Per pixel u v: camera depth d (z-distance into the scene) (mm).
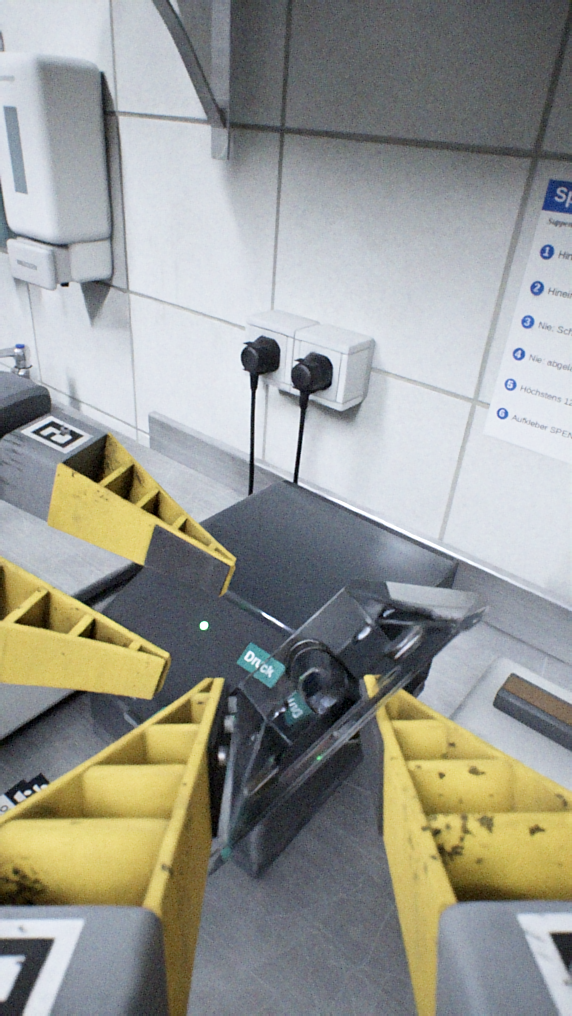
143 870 84
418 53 505
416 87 515
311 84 572
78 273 804
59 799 94
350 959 372
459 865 83
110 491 213
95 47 718
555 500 574
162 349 844
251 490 738
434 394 611
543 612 585
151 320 836
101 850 84
